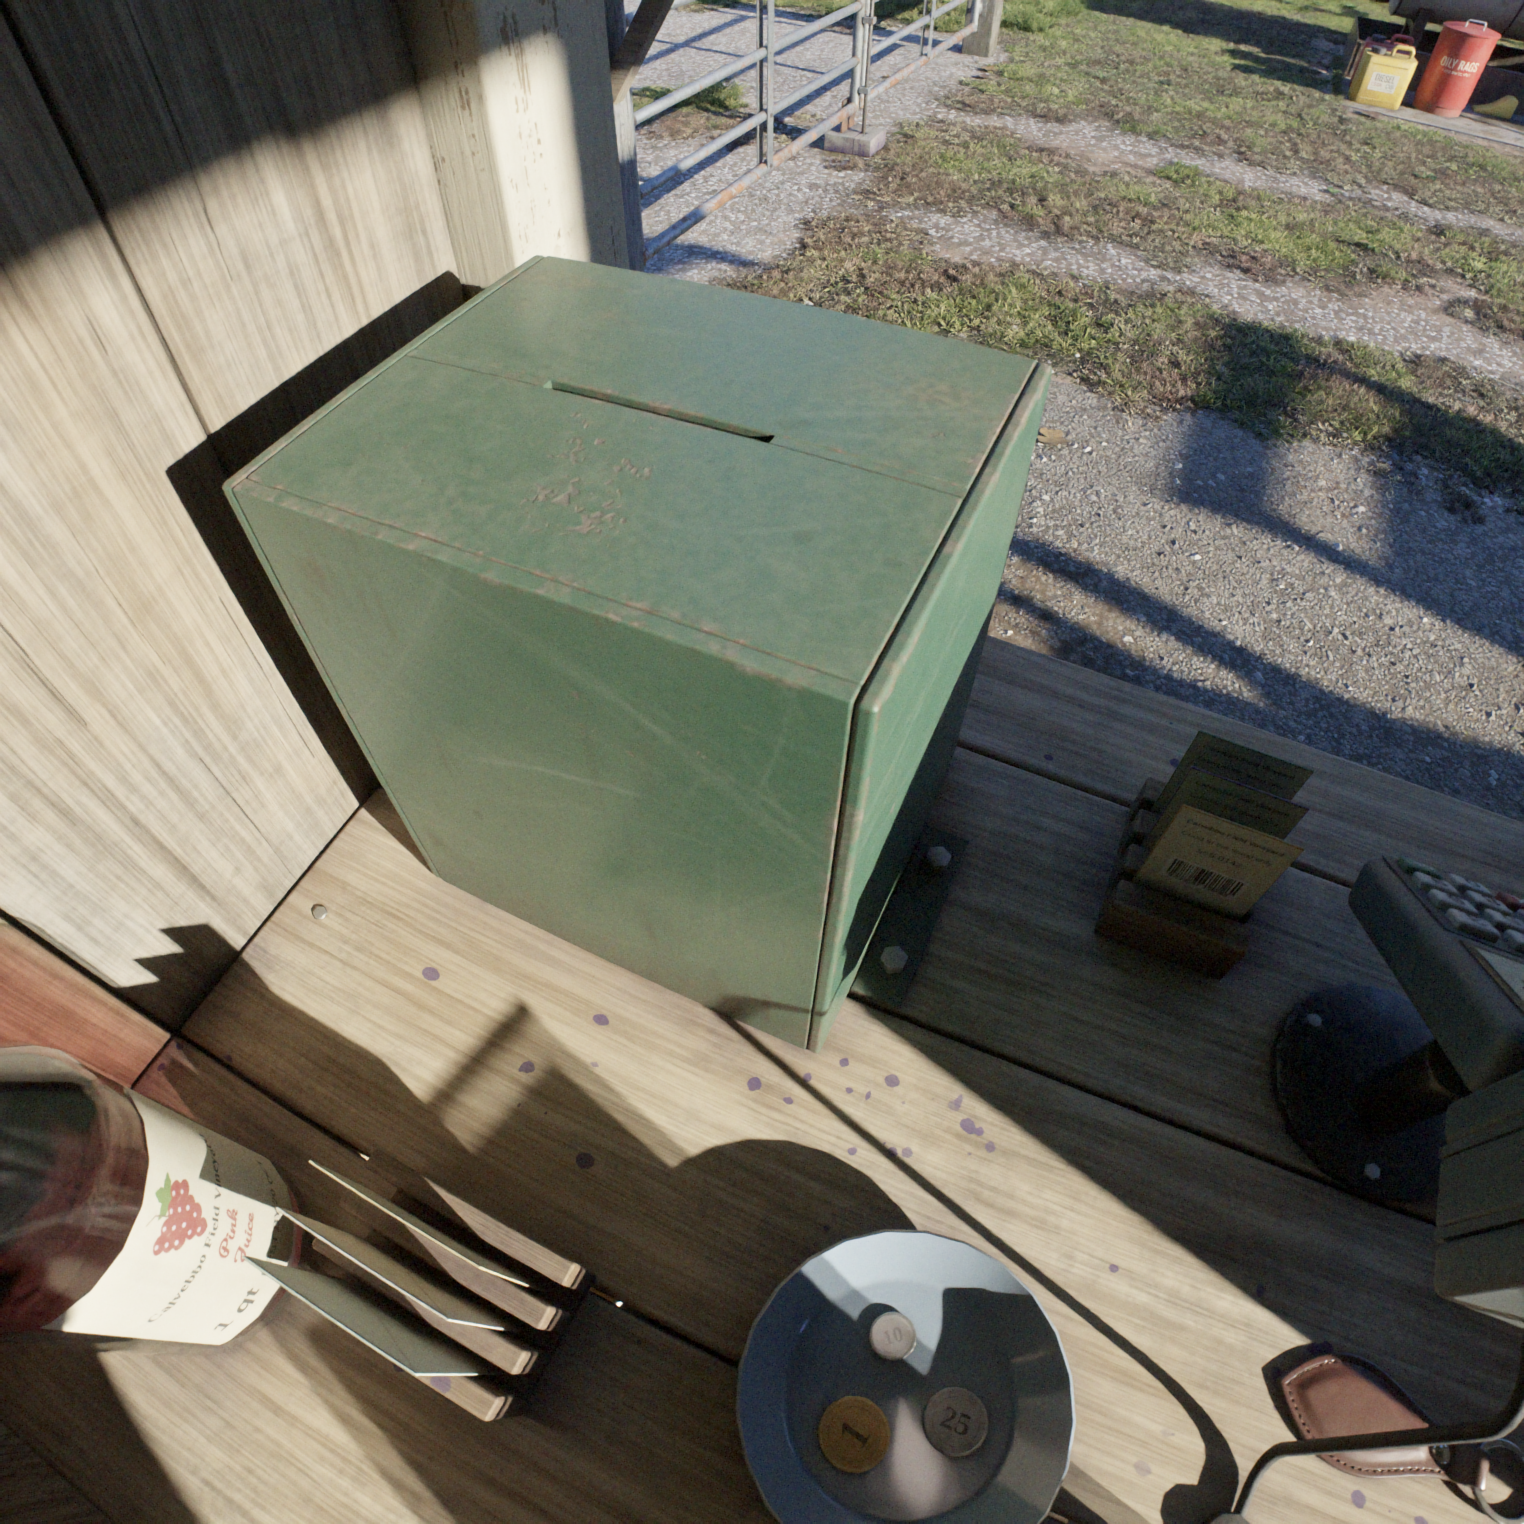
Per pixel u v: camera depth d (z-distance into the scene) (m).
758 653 0.216
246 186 0.294
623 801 0.295
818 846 0.262
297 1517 0.288
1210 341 2.532
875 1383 0.317
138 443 0.296
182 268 0.286
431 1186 0.321
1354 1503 0.286
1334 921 0.438
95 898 0.342
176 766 0.362
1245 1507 0.284
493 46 0.325
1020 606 1.840
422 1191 0.320
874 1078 0.396
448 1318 0.242
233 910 0.421
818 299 2.644
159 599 0.327
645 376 0.292
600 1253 0.350
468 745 0.317
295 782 0.434
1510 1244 0.203
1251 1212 0.354
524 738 0.293
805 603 0.227
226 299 0.306
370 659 0.303
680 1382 0.320
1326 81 4.535
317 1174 0.367
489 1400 0.277
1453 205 3.398
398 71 0.331
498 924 0.443
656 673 0.233
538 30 0.342
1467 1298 0.216
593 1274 0.339
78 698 0.308
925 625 0.226
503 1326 0.297
